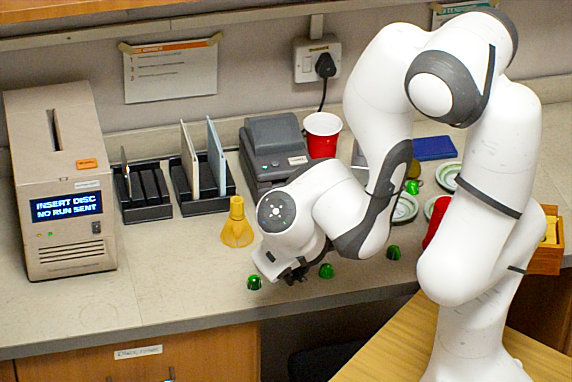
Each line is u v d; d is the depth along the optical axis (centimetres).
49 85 253.6
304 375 298.2
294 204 204.3
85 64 252.8
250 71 264.4
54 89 245.6
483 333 204.0
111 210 231.4
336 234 206.2
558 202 261.4
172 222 252.9
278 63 264.9
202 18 251.2
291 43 262.7
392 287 240.9
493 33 180.7
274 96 269.9
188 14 252.0
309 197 206.1
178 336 237.0
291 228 204.2
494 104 179.0
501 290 202.8
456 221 191.1
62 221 229.9
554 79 284.9
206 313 233.3
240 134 262.1
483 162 183.4
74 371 235.7
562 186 265.6
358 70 189.7
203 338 239.0
